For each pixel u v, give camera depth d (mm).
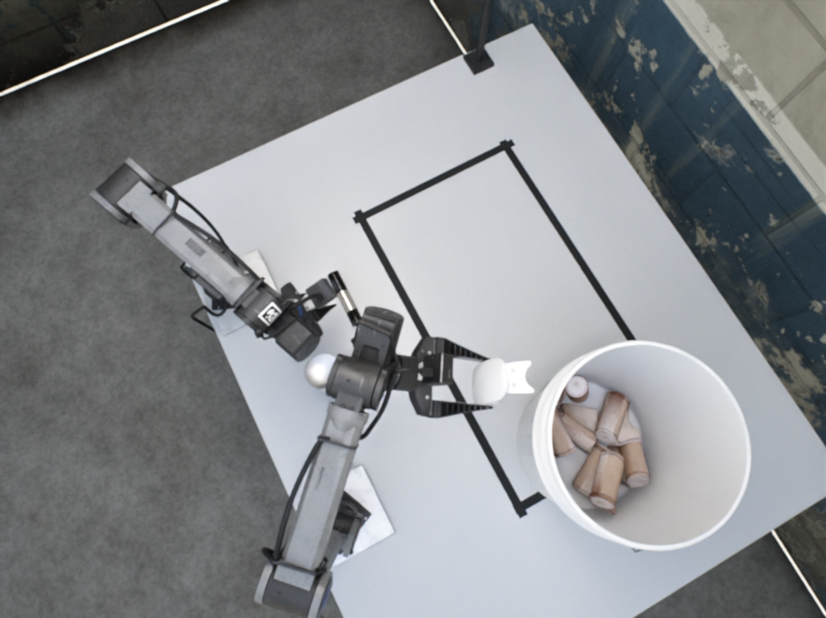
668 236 1261
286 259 1245
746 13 1073
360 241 1256
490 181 1295
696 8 1175
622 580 1078
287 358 1188
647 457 1108
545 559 1087
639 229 1266
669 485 979
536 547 1093
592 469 1060
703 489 873
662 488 995
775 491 1121
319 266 1241
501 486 1122
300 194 1286
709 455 892
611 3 1407
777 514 1109
